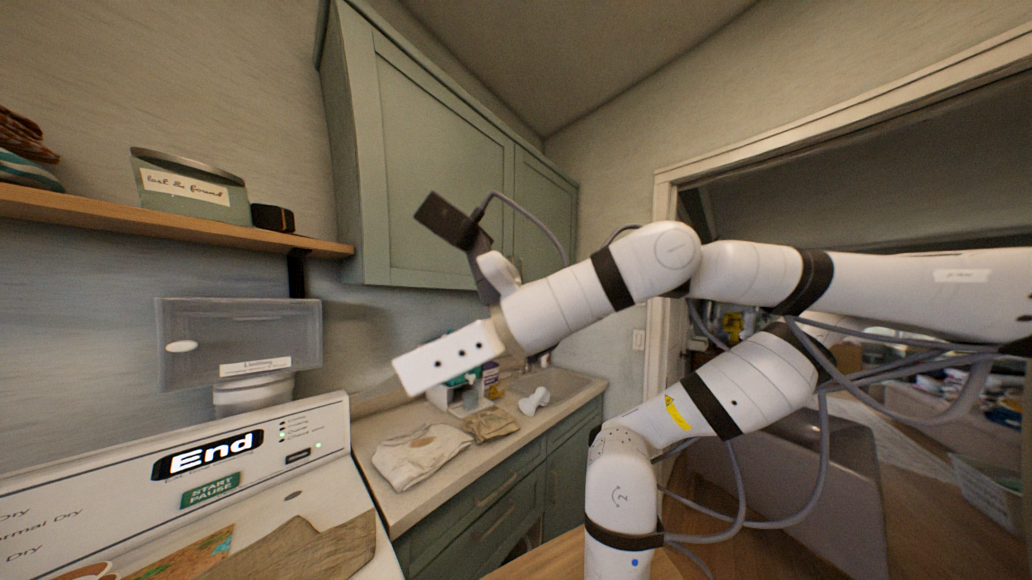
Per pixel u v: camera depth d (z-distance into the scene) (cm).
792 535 112.8
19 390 56.2
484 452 70.1
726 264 22.2
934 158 192.7
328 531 48.4
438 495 56.4
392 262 68.9
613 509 27.3
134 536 50.9
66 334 57.6
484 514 70.1
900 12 76.2
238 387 63.4
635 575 27.7
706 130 102.3
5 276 54.9
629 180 124.1
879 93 75.5
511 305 20.8
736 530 30.7
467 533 65.9
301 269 69.0
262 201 71.4
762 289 22.6
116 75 60.6
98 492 49.8
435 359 17.7
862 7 79.8
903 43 75.4
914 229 355.1
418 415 90.5
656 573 43.7
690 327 216.7
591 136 138.1
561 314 20.9
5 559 46.4
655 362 116.5
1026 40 66.5
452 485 59.1
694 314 30.5
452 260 83.1
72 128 57.9
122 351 60.7
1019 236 368.9
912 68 74.3
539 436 88.6
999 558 152.8
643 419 33.7
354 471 63.3
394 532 49.9
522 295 21.2
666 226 20.2
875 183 222.3
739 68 95.9
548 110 137.8
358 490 57.5
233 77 69.3
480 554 70.9
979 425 216.3
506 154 99.0
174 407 64.9
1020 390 215.9
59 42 58.1
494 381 120.7
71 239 57.5
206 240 60.3
